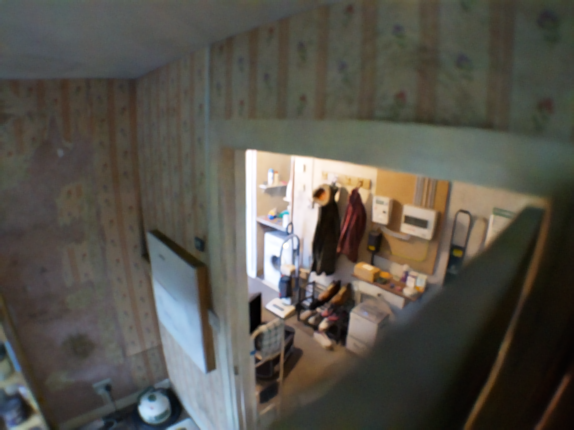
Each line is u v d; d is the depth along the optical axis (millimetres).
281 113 799
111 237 1774
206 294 1321
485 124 449
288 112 779
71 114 1443
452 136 483
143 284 1995
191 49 1060
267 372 2489
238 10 679
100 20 652
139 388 2120
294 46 720
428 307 146
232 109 958
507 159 427
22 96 1237
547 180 393
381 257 2738
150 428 1897
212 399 1629
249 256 4283
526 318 444
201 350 1383
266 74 813
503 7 376
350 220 2726
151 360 2155
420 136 527
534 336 426
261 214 4120
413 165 565
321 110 700
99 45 878
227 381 1377
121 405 2025
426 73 504
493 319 160
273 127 810
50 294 1557
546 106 370
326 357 2797
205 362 1402
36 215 1429
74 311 1682
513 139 409
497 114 431
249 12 695
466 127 474
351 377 102
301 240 3481
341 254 3084
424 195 2317
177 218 1445
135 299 1974
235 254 1176
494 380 495
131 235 1866
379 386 98
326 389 97
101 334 1838
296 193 3404
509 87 405
